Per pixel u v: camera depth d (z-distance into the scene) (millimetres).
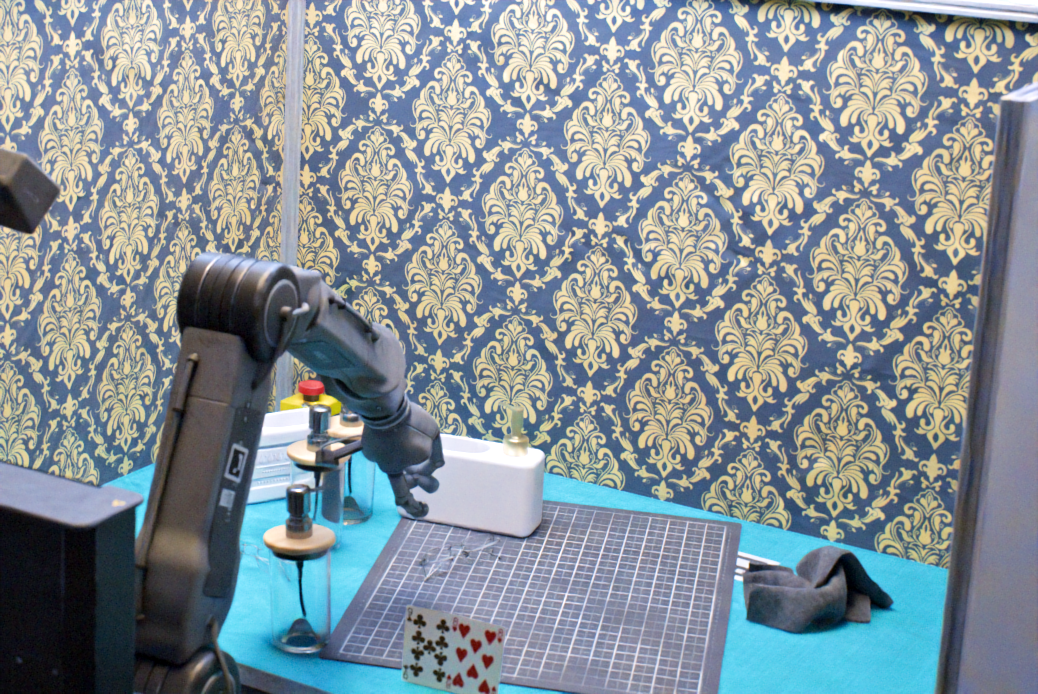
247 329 1996
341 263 3140
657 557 2690
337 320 2183
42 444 2759
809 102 2690
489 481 2734
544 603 2529
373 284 3114
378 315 3119
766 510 2823
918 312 2658
